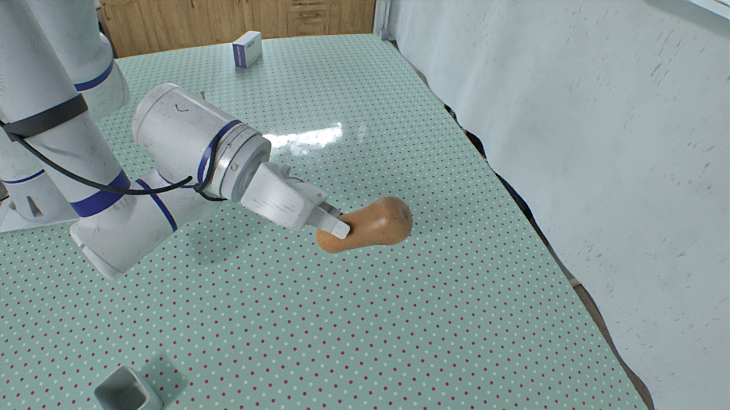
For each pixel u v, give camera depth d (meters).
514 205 0.856
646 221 0.531
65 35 0.501
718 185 0.409
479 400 0.535
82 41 0.536
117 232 0.411
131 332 0.554
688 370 0.471
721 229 0.413
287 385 0.532
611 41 0.540
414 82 1.227
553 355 0.594
